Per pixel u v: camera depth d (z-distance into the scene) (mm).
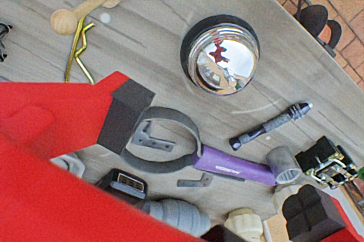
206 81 191
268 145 320
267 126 273
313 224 64
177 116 253
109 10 182
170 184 382
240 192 416
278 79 240
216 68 180
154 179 368
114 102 53
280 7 186
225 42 170
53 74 222
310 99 262
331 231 63
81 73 224
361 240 59
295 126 295
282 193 376
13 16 178
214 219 505
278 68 230
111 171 337
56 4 175
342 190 1491
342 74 237
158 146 303
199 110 267
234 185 396
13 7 173
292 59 223
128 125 56
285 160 302
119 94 54
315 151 320
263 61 224
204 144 311
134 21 190
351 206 1371
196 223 374
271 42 209
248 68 183
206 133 295
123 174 338
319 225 63
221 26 180
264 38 206
